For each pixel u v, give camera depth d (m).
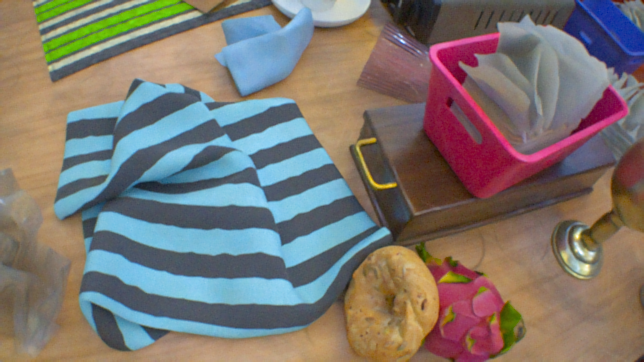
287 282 0.346
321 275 0.373
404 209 0.361
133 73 0.482
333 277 0.356
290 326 0.336
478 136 0.359
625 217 0.325
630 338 0.375
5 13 0.526
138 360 0.314
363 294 0.340
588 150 0.426
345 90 0.509
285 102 0.467
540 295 0.394
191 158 0.372
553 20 0.594
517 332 0.264
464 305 0.292
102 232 0.334
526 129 0.316
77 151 0.409
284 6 0.564
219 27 0.545
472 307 0.286
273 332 0.335
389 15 0.610
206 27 0.543
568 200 0.466
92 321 0.294
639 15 0.672
